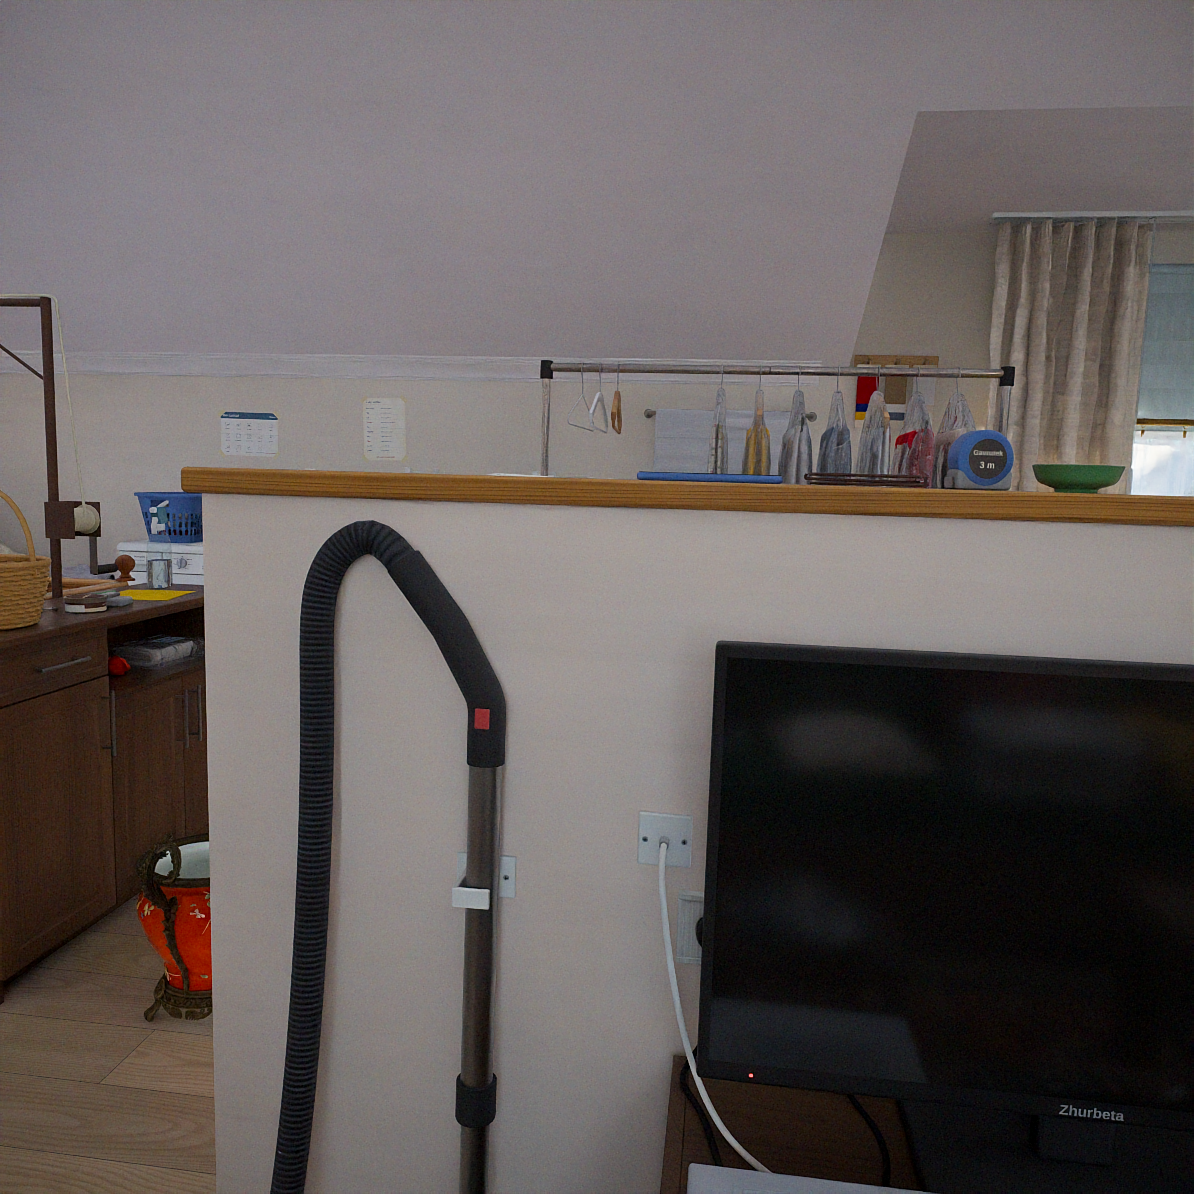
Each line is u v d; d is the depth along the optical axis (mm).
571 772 1103
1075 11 2511
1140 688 844
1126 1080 886
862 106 2869
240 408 4765
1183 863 856
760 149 3069
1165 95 2742
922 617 1029
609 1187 1158
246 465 4796
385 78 2916
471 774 1068
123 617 2483
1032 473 3945
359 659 1122
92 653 2392
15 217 3731
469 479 1064
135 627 3085
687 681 1072
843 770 888
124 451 4876
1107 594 1000
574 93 2912
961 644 1026
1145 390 4166
